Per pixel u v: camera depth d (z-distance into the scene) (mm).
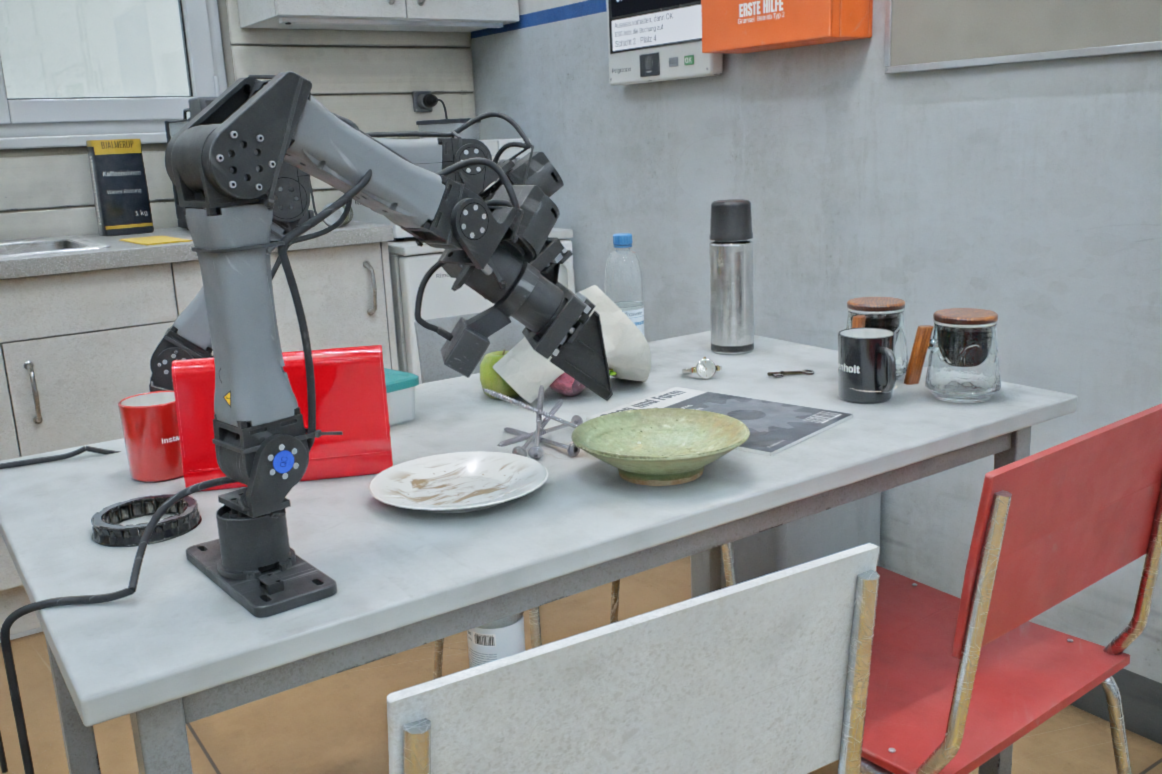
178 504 1147
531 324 1138
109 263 2418
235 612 904
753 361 1781
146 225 2895
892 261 2233
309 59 3219
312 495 1197
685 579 2705
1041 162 1919
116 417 2520
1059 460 1061
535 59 3219
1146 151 1762
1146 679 1918
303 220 2755
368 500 1172
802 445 1305
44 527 1131
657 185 2837
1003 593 1073
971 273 2079
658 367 1766
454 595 942
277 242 913
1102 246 1851
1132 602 1916
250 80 941
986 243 2040
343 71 3286
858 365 1469
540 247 1143
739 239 1792
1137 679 1933
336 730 2078
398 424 1481
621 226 3000
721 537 1194
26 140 2811
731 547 1917
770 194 2495
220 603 923
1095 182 1843
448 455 1263
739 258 1799
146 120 3063
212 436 1211
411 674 2283
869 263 2285
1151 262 1786
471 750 680
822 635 833
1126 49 1744
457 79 3511
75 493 1240
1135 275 1812
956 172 2069
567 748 725
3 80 2825
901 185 2182
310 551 1033
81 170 2912
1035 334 1987
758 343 1926
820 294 2418
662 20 2616
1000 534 1001
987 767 1627
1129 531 1232
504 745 694
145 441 1252
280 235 1384
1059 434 1980
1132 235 1805
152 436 1251
